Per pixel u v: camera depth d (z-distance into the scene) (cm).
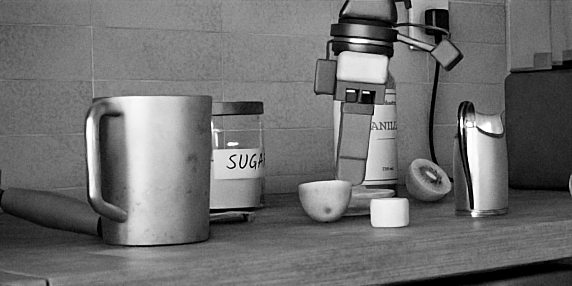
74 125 145.3
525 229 105.0
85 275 76.4
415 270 95.9
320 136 171.3
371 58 117.3
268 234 101.6
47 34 143.0
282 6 166.9
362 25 118.6
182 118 93.7
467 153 112.5
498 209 115.6
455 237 99.1
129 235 93.6
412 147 183.5
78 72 145.7
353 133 119.0
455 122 190.0
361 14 118.8
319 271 89.2
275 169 165.8
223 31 160.1
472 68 192.7
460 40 190.9
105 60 148.2
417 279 105.7
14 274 76.9
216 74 159.3
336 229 104.9
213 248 90.7
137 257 85.5
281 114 166.6
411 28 182.7
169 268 80.5
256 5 163.9
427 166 139.2
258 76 164.0
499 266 102.8
